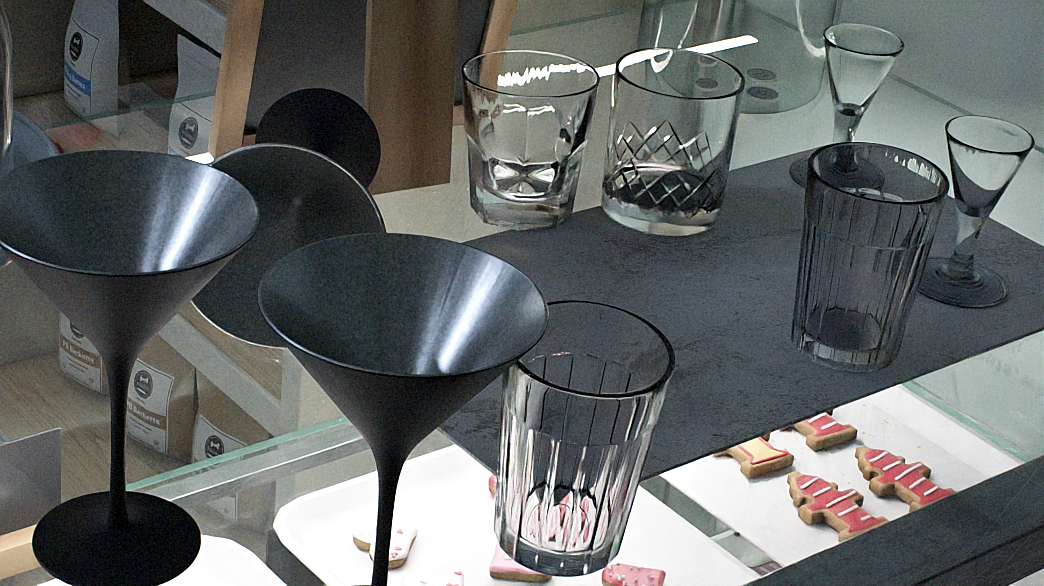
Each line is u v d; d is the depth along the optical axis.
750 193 1.355
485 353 0.857
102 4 2.211
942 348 1.198
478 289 0.873
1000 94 1.556
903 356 1.185
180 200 0.922
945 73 1.593
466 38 1.363
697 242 1.285
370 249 0.879
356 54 1.325
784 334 1.194
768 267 1.265
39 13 2.302
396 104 1.287
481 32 1.366
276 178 1.138
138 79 2.406
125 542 0.946
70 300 0.855
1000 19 1.540
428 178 1.320
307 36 1.296
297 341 0.837
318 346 0.854
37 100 2.328
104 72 2.219
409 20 1.268
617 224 1.295
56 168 0.914
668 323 1.191
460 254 0.880
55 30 2.324
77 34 2.238
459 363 0.866
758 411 1.117
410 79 1.285
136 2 2.375
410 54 1.278
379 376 0.784
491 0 1.351
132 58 2.405
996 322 1.233
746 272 1.256
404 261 0.881
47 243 0.901
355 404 0.817
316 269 0.865
